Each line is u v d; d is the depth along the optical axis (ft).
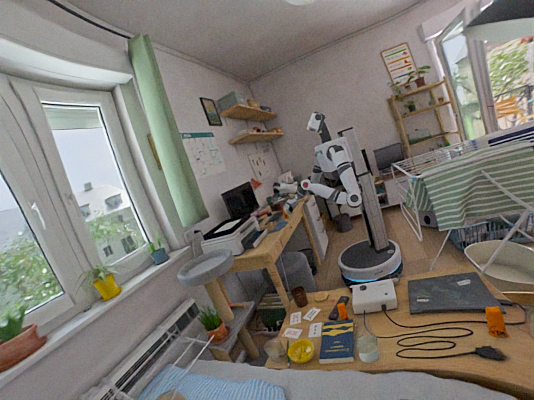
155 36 5.186
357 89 9.713
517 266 3.732
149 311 3.622
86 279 3.098
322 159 5.155
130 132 4.434
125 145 4.509
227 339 3.396
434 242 5.873
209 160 6.631
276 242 4.682
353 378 2.012
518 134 3.019
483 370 1.653
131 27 4.487
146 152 4.600
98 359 2.597
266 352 4.468
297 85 10.704
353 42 9.084
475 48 5.984
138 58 4.052
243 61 8.834
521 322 1.870
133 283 3.455
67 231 3.037
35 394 2.082
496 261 4.013
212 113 7.428
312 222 7.670
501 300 2.080
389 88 9.136
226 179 7.203
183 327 4.025
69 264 2.883
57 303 2.583
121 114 4.411
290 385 2.229
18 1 2.941
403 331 2.356
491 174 2.674
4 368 1.933
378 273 4.820
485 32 1.550
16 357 1.996
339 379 2.065
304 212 7.675
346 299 3.396
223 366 2.857
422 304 2.528
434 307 2.380
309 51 9.836
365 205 5.201
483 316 2.038
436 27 7.373
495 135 3.466
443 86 8.145
